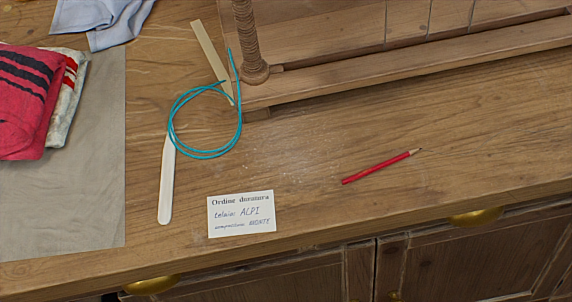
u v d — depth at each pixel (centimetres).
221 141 107.4
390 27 108.0
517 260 140.8
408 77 106.1
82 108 111.6
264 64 104.9
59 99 108.5
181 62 114.5
